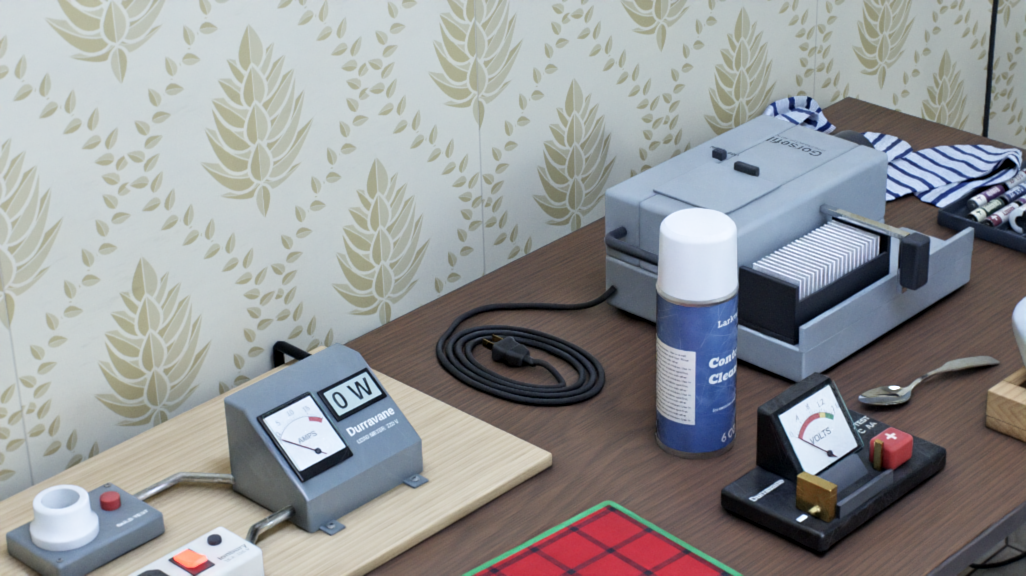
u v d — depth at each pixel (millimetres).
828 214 1983
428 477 1776
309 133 1922
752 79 2383
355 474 1726
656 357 1807
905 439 1745
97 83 1736
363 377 1776
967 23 2677
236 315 1923
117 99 1755
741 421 1865
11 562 1684
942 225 2189
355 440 1743
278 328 1966
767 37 2380
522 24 2083
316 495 1700
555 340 1992
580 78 2170
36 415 1792
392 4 1949
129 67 1754
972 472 1783
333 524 1712
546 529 1726
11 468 1789
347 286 2015
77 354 1804
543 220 2194
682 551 1688
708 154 2054
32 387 1780
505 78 2088
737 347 1942
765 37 2378
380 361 1974
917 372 1931
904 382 1916
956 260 2036
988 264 2113
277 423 1715
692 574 1660
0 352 1746
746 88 2380
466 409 1895
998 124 2807
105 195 1776
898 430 1757
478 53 2050
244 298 1924
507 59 2082
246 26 1831
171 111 1800
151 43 1763
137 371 1858
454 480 1771
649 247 1977
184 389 1904
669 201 1964
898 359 1952
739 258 1918
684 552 1687
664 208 1953
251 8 1830
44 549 1663
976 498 1749
